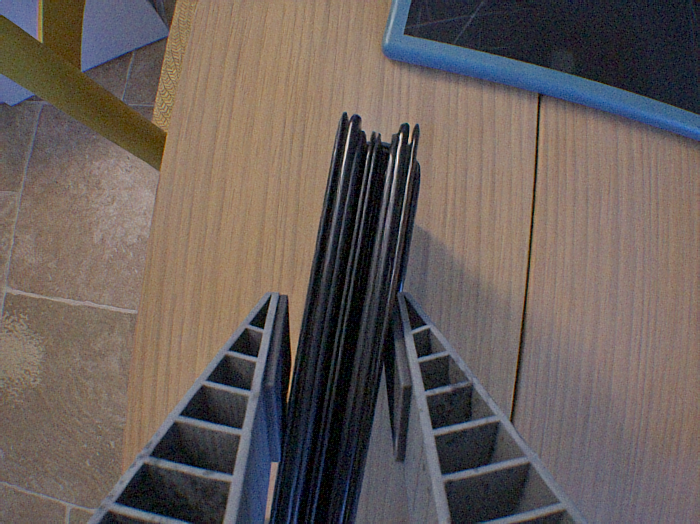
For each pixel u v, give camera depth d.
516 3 0.195
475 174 0.200
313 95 0.206
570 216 0.197
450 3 0.197
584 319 0.193
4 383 0.977
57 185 1.009
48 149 1.018
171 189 0.205
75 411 0.964
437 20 0.196
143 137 0.473
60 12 0.377
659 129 0.198
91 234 0.995
